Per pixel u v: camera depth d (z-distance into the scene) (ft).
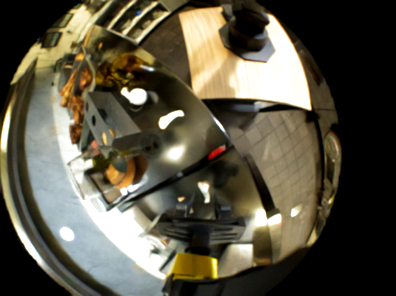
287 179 2.279
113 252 1.321
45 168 1.170
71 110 1.666
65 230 0.934
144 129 0.992
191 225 0.438
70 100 1.642
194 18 0.625
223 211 0.504
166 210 1.190
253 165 2.057
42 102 1.366
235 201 0.748
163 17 2.170
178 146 0.873
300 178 1.868
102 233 1.457
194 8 1.609
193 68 0.960
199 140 0.775
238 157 0.663
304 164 1.709
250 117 2.683
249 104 2.237
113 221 1.783
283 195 2.424
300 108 0.505
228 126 3.144
